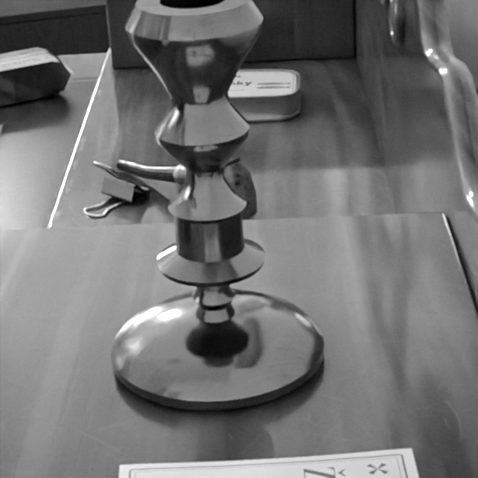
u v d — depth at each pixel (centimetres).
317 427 46.6
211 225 47.2
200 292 49.5
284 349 48.9
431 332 52.4
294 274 57.7
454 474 43.5
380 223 62.2
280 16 121.4
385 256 58.9
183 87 44.6
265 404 48.1
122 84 119.6
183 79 44.2
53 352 52.4
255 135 105.5
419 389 48.5
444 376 49.3
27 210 111.0
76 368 51.2
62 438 46.7
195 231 47.4
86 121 110.3
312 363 49.2
